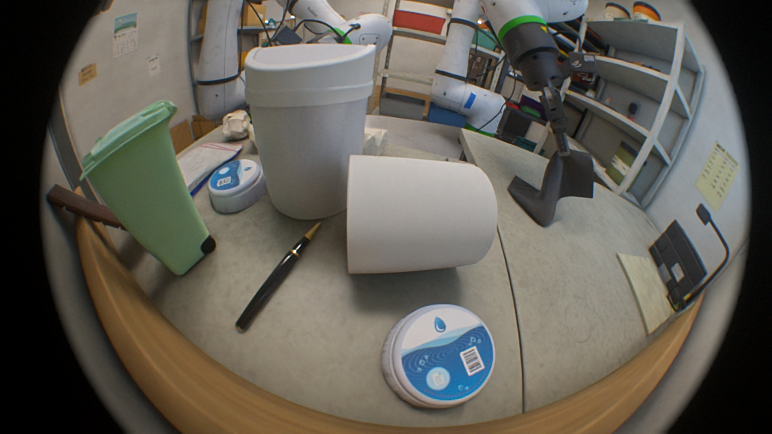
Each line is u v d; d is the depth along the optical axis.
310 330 0.120
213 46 0.247
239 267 0.140
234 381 0.060
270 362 0.093
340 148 0.164
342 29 0.297
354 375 0.102
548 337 0.130
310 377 0.094
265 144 0.141
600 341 0.114
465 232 0.126
